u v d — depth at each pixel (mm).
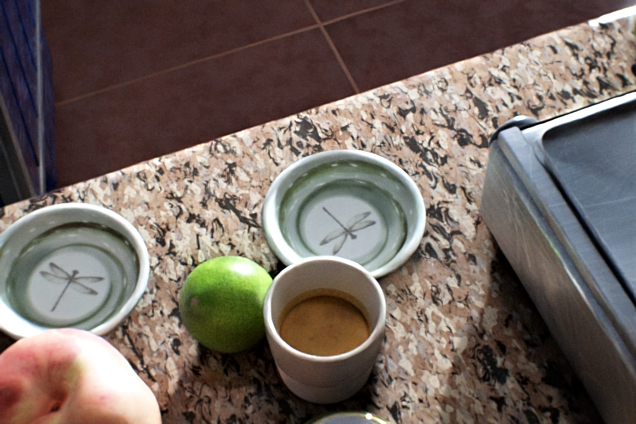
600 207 641
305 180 741
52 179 1806
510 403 669
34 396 592
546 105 793
